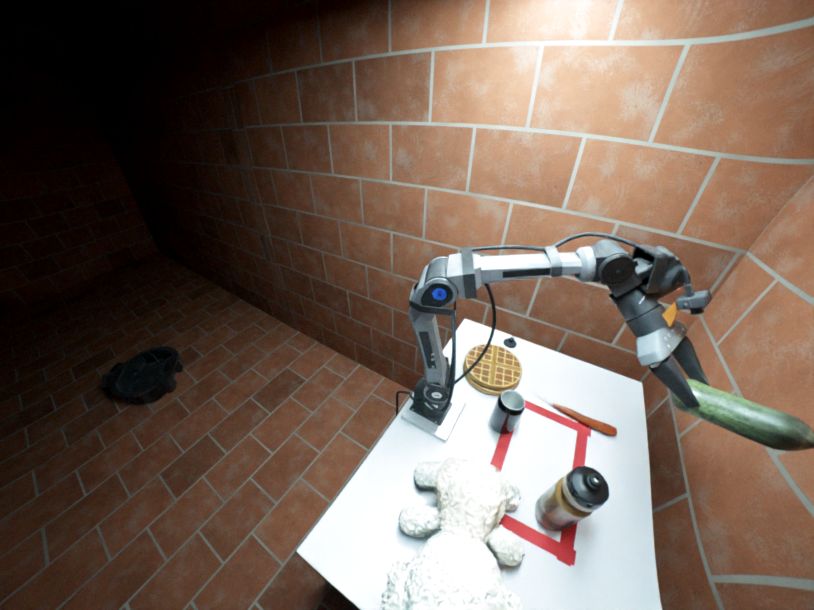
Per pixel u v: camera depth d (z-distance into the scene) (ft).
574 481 1.322
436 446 2.106
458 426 2.248
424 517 1.507
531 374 2.693
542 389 2.538
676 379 1.118
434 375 1.908
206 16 3.542
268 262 6.213
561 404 2.392
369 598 1.326
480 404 2.421
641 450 1.979
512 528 1.613
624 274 1.217
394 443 2.129
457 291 1.445
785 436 0.855
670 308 1.166
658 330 1.199
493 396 2.489
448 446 2.105
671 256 1.139
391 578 1.238
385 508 1.737
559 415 2.299
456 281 1.399
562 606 1.260
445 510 1.433
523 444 2.098
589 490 1.266
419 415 2.282
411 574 1.206
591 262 1.237
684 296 1.128
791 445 0.851
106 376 5.103
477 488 1.432
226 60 3.797
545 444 2.088
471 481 1.464
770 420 0.891
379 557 1.499
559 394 2.483
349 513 1.706
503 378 2.508
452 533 1.340
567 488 1.344
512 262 1.370
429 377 1.921
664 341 1.159
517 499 1.638
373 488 1.845
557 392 2.503
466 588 1.077
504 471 1.929
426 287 1.461
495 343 3.069
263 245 5.953
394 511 1.722
